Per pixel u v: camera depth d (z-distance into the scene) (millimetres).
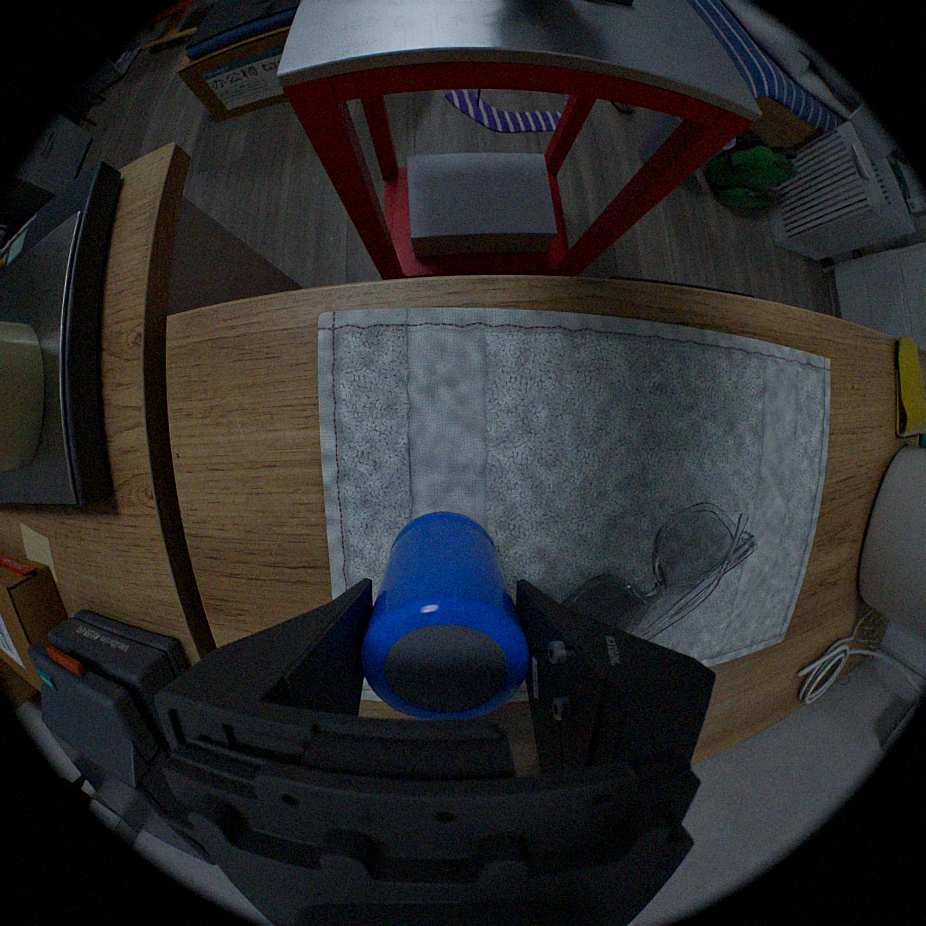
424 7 155
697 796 201
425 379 179
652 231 952
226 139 840
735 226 959
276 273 384
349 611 96
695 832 160
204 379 176
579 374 182
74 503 144
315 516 187
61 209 122
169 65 729
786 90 468
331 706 74
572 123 532
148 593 187
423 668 97
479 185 618
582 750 60
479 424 182
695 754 230
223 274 272
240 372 177
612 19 160
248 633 193
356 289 176
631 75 178
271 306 174
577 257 631
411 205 617
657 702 51
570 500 189
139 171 154
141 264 164
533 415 183
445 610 95
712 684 51
